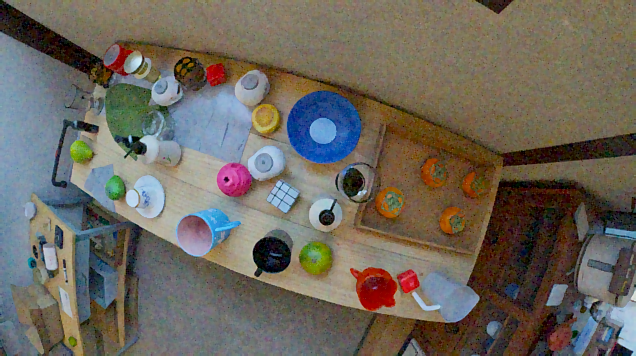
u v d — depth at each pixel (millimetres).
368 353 1165
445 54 329
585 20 109
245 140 617
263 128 579
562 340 353
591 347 1002
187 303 1408
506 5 172
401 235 570
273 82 625
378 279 587
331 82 618
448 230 561
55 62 684
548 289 439
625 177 260
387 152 612
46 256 631
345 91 625
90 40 654
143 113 609
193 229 576
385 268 610
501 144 555
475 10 212
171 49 630
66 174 990
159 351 1389
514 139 487
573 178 478
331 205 446
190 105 620
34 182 733
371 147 620
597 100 189
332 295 607
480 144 628
